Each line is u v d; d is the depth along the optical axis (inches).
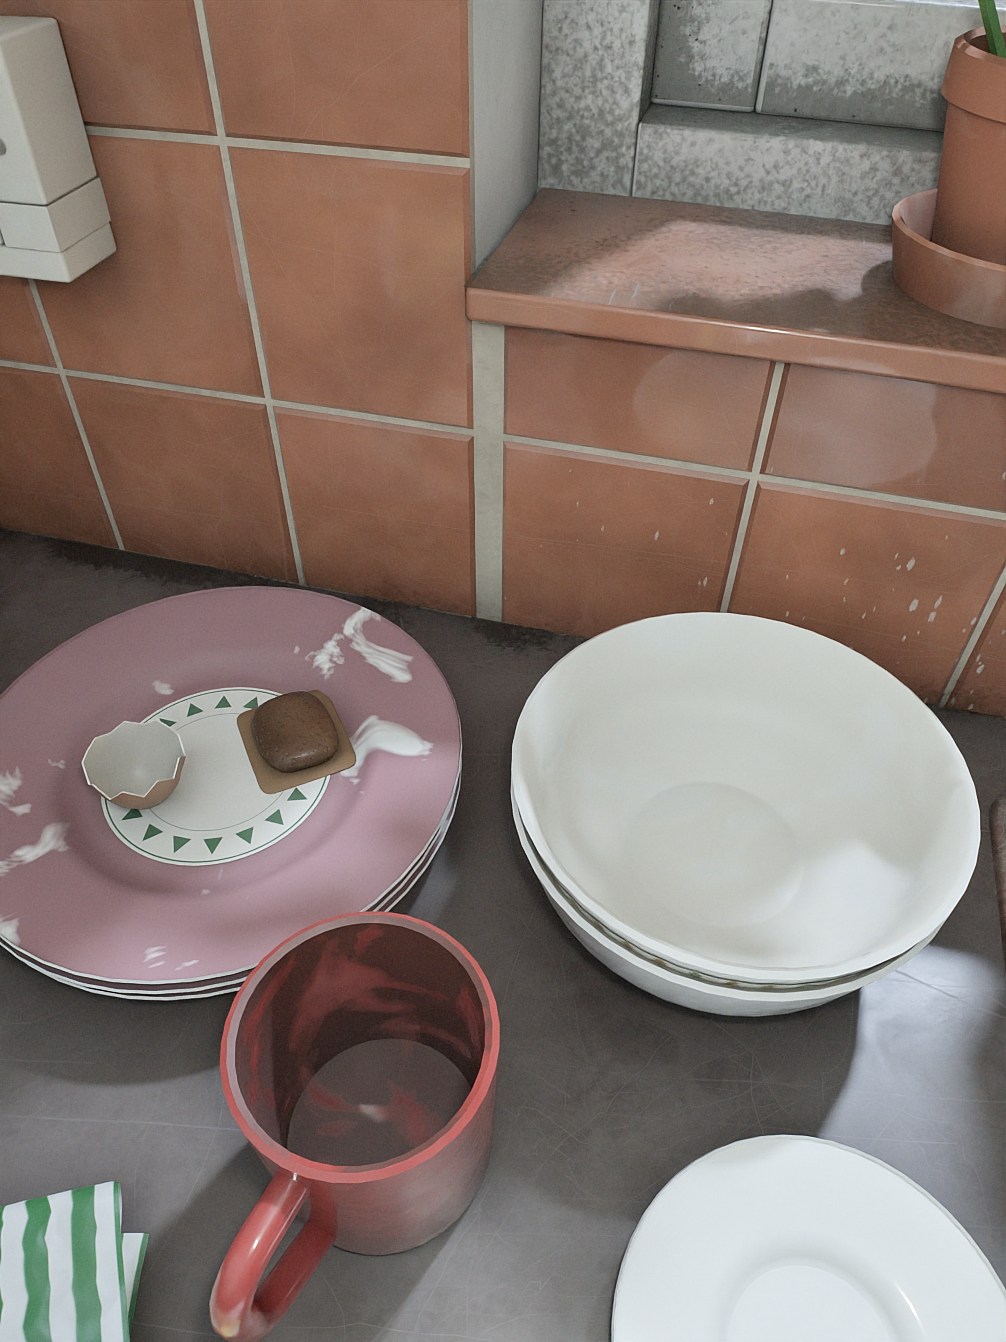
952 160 12.84
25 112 12.98
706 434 15.05
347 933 10.78
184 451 18.24
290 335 15.82
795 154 15.68
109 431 18.39
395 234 14.13
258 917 12.99
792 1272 10.76
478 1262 11.05
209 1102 12.34
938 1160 11.89
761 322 13.21
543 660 18.36
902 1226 10.80
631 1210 11.47
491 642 18.71
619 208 16.41
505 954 13.92
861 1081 12.61
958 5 14.68
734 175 16.16
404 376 15.79
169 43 13.04
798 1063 12.79
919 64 15.32
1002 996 13.49
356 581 19.43
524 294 13.82
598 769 14.81
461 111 12.68
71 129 13.91
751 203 16.40
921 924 11.07
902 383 13.64
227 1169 11.75
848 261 14.85
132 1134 12.03
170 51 13.12
